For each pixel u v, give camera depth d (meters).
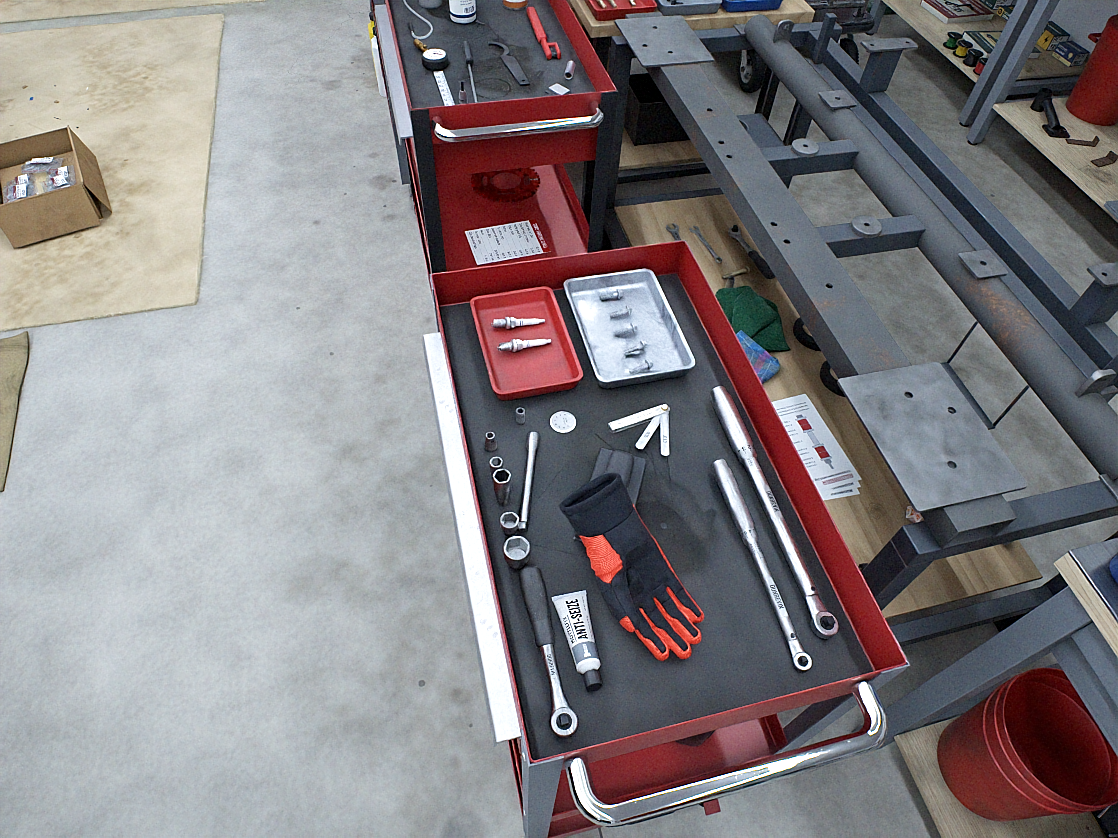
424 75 1.609
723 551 0.923
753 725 1.187
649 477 0.986
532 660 0.829
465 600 1.737
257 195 2.649
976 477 1.041
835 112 1.674
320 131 2.917
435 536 1.837
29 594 1.697
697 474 0.992
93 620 1.667
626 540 0.826
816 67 1.891
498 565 0.899
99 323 2.234
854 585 0.855
